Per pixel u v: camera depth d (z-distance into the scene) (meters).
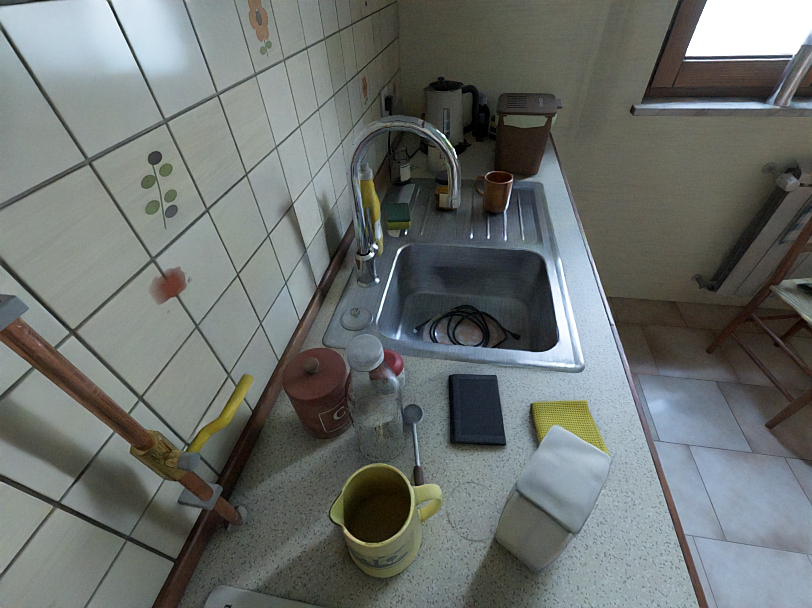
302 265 0.706
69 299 0.292
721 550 1.173
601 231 1.780
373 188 0.813
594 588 0.427
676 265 1.840
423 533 0.476
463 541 0.467
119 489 0.351
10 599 0.269
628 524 0.473
